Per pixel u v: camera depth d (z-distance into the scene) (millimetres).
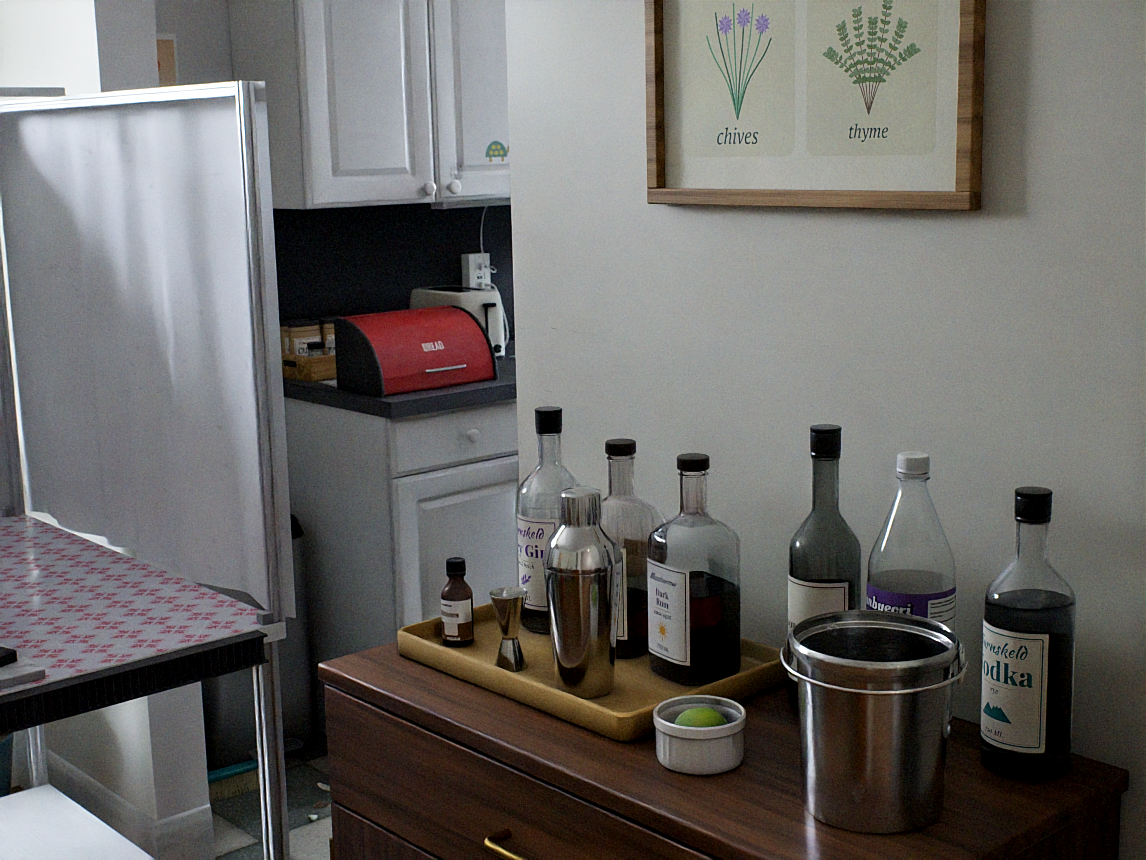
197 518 2525
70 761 3451
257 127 2228
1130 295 1397
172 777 3160
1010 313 1493
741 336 1759
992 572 1549
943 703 1329
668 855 1387
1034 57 1436
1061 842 1396
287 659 3782
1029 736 1415
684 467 1662
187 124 2385
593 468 1983
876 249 1601
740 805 1393
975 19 1455
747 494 1786
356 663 1797
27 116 2823
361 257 4161
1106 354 1423
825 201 1616
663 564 1669
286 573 2341
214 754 3698
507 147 4047
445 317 3796
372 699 1722
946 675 1327
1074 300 1440
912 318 1579
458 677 1735
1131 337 1402
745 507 1792
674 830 1373
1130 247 1391
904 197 1541
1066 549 1482
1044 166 1444
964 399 1546
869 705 1303
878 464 1638
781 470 1742
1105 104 1390
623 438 1782
